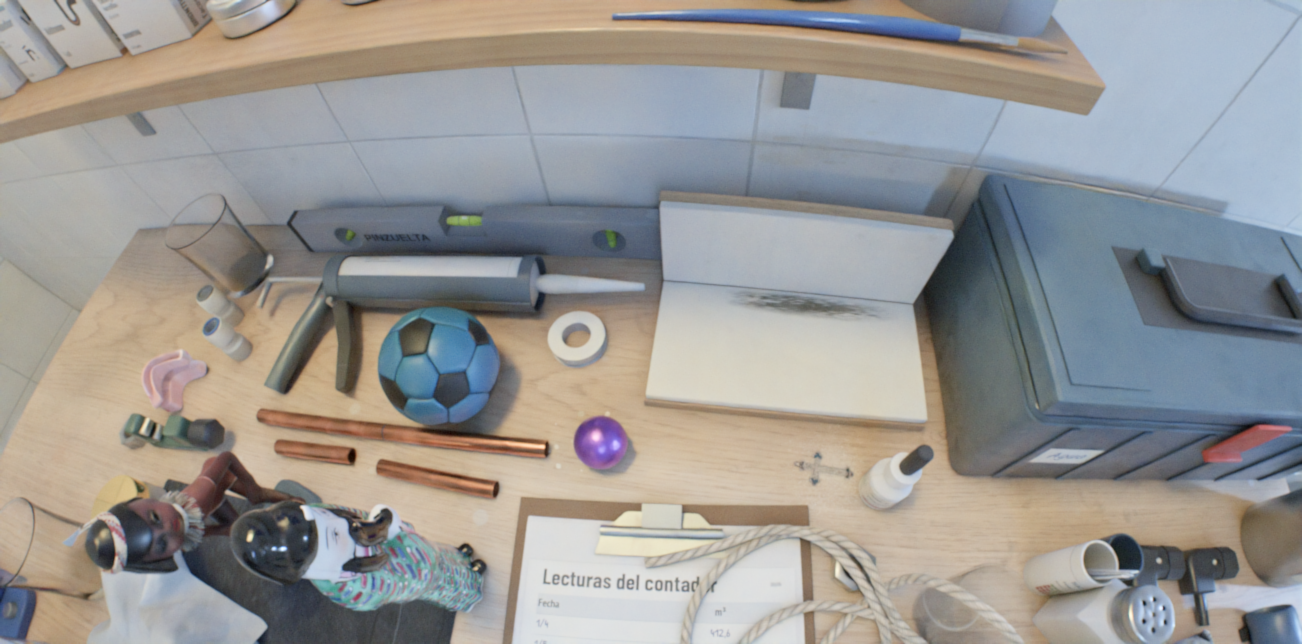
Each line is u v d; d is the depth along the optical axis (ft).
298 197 1.753
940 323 1.450
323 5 0.875
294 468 1.357
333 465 1.362
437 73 1.278
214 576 1.179
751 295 1.536
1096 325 0.947
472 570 1.169
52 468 1.339
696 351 1.447
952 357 1.355
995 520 1.235
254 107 1.376
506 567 1.224
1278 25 0.781
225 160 1.584
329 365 1.533
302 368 1.530
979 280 1.223
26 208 1.872
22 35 0.817
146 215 1.893
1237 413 0.838
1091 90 0.670
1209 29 0.851
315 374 1.518
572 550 1.232
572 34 0.729
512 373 1.502
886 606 1.071
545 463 1.362
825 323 1.483
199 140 1.496
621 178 1.581
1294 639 0.866
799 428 1.392
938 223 1.263
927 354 1.495
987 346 1.165
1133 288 0.999
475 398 1.275
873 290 1.481
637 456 1.367
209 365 1.548
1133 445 1.024
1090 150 1.221
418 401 1.197
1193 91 0.989
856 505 1.279
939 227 1.257
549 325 1.583
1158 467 1.144
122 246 2.136
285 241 1.833
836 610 1.113
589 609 1.159
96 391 1.503
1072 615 0.953
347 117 1.416
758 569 1.197
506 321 1.596
